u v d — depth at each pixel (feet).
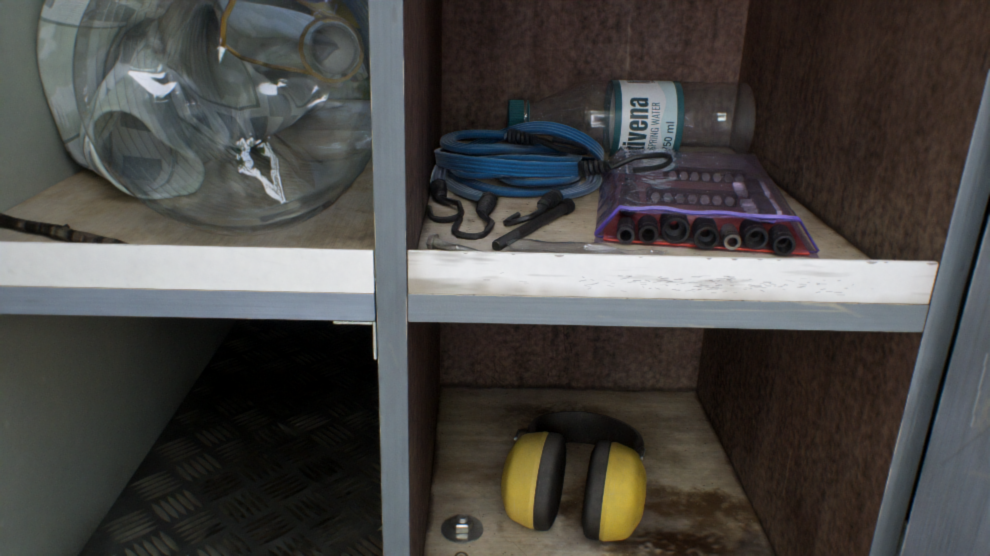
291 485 2.671
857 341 1.861
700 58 2.730
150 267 1.519
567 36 2.698
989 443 1.409
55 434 2.205
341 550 2.390
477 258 1.524
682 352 3.137
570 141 2.276
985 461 1.419
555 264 1.531
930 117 1.584
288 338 3.670
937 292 1.560
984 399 1.419
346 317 1.562
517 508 2.267
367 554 2.373
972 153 1.461
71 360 2.282
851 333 1.892
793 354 2.231
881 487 1.741
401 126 1.428
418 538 2.047
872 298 1.565
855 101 1.898
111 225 1.868
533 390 3.167
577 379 3.174
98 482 2.464
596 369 3.159
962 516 1.480
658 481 2.641
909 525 1.632
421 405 2.048
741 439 2.646
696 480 2.652
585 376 3.170
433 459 2.719
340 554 2.374
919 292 1.562
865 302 1.569
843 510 1.915
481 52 2.713
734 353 2.734
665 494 2.578
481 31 2.688
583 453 2.776
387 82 1.400
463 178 2.219
